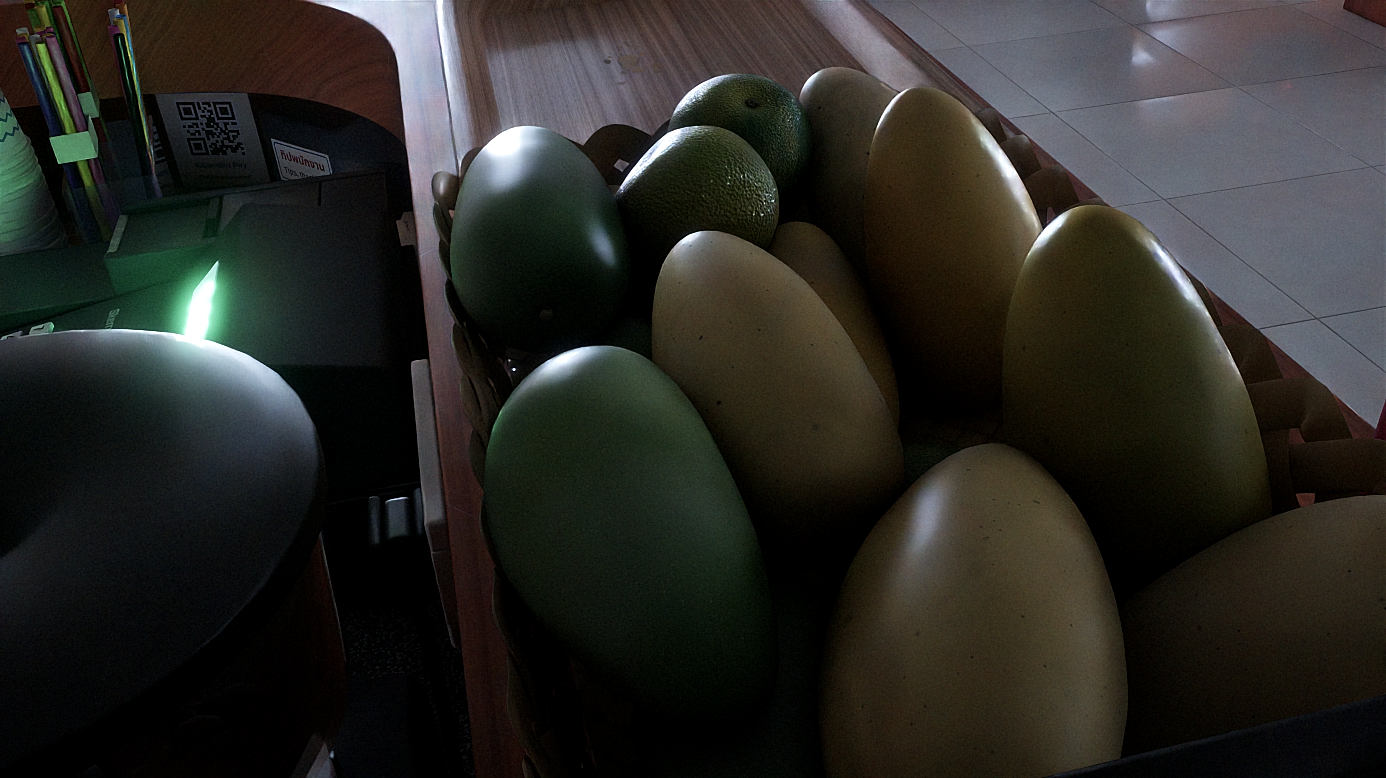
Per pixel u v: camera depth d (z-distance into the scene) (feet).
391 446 2.426
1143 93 11.938
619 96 2.578
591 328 1.408
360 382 2.328
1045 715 0.798
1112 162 10.688
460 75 2.559
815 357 1.116
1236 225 9.647
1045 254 1.085
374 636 2.547
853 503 1.063
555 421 0.995
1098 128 11.297
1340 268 9.035
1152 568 1.086
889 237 1.423
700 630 0.884
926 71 2.467
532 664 1.014
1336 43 12.829
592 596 0.909
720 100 1.654
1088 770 0.499
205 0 3.393
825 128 1.710
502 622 0.987
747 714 0.898
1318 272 9.001
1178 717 0.947
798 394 1.084
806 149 1.679
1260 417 1.256
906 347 1.491
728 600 0.897
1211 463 1.052
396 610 2.607
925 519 0.953
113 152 3.520
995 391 1.504
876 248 1.453
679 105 1.705
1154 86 12.073
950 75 2.623
